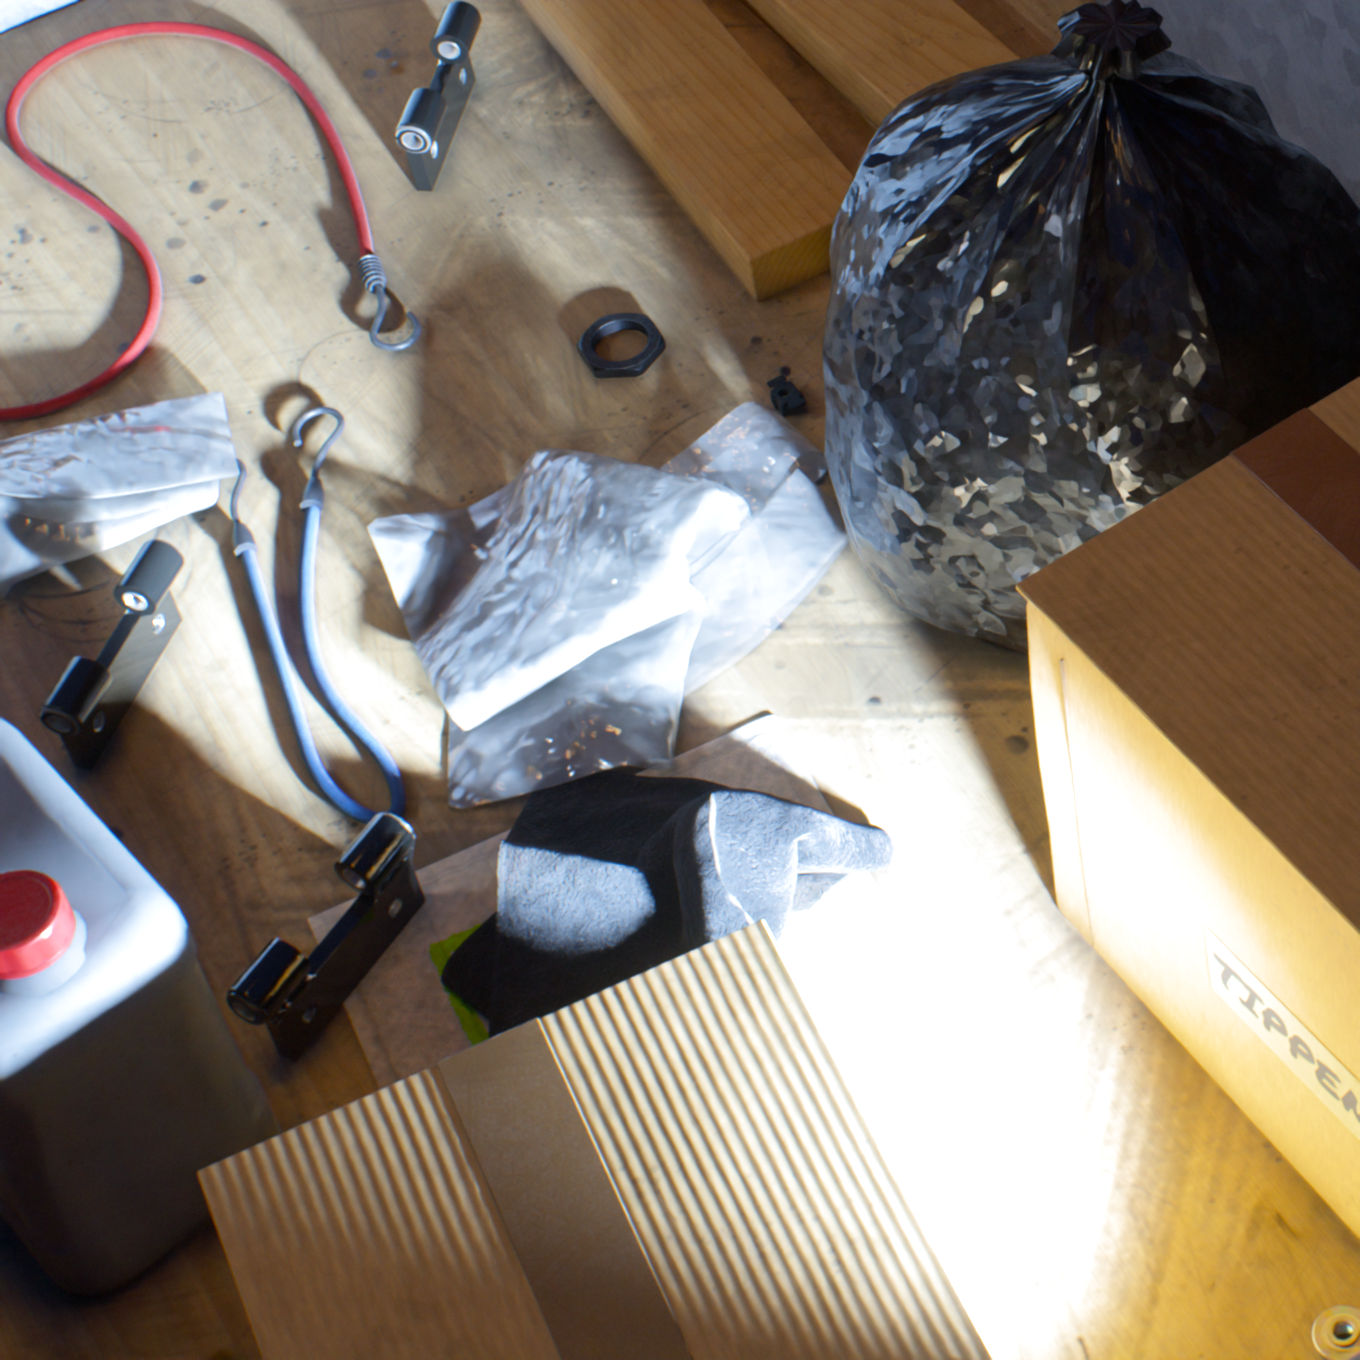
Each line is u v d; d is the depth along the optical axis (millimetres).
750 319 2018
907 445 1738
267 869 1747
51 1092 1470
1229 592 1516
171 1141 1547
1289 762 1447
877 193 1746
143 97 2184
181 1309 1572
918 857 1737
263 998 1618
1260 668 1484
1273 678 1480
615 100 2116
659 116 2094
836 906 1714
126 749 1807
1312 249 1720
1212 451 1690
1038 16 2206
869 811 1759
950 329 1700
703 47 2139
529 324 2023
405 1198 1383
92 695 1762
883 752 1785
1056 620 1508
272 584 1885
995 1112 1629
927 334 1713
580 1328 1338
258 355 2013
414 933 1713
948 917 1710
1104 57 1629
